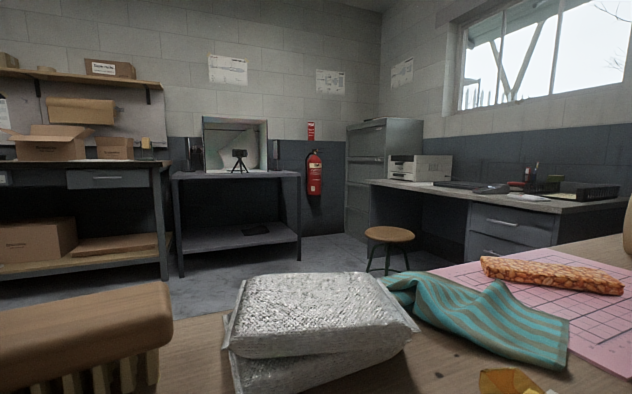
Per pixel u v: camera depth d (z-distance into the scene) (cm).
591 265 35.8
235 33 269.3
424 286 23.3
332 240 316.6
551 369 18.0
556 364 17.9
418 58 276.6
